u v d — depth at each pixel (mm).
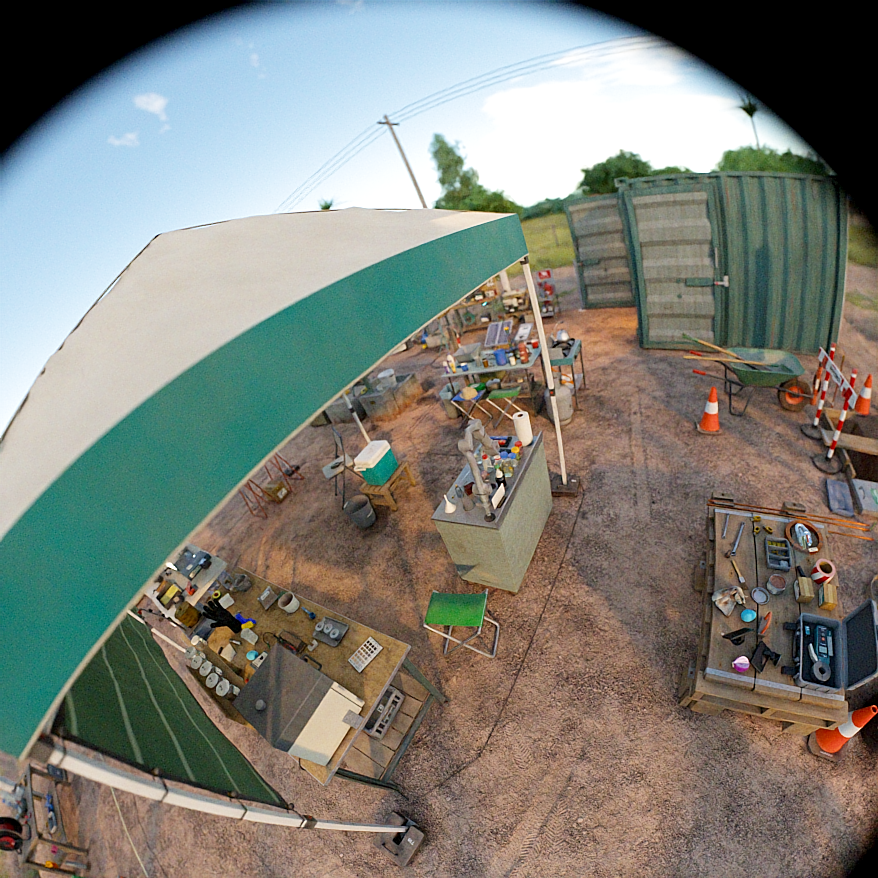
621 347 4568
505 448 2518
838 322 2251
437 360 6982
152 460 572
